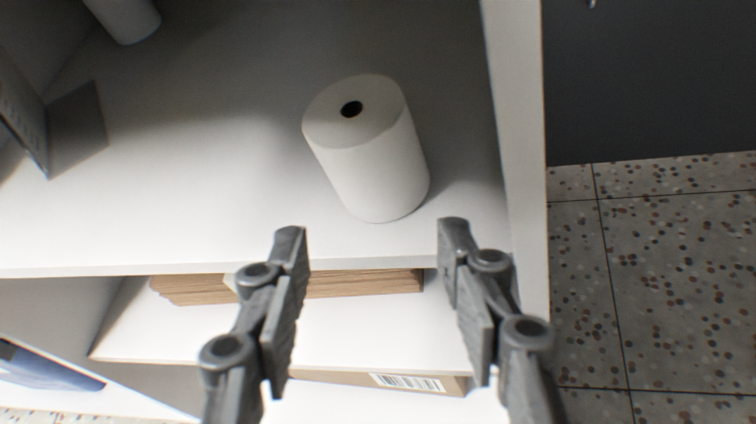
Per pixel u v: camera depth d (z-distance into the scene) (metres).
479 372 0.148
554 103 0.858
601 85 0.814
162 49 0.600
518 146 0.207
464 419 0.760
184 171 0.445
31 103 0.537
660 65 0.770
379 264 0.340
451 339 0.530
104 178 0.473
